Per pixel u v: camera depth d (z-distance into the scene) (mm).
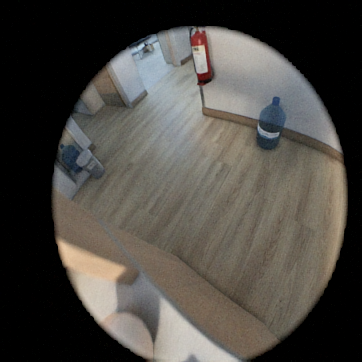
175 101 1981
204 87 1380
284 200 997
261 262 855
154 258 443
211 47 1018
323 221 863
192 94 1973
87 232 222
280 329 662
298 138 1173
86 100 2336
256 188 1090
